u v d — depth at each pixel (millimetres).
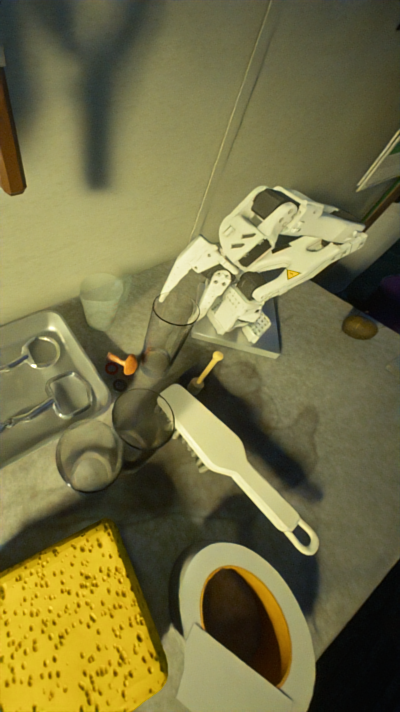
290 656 219
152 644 210
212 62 357
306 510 321
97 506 325
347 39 438
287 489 335
